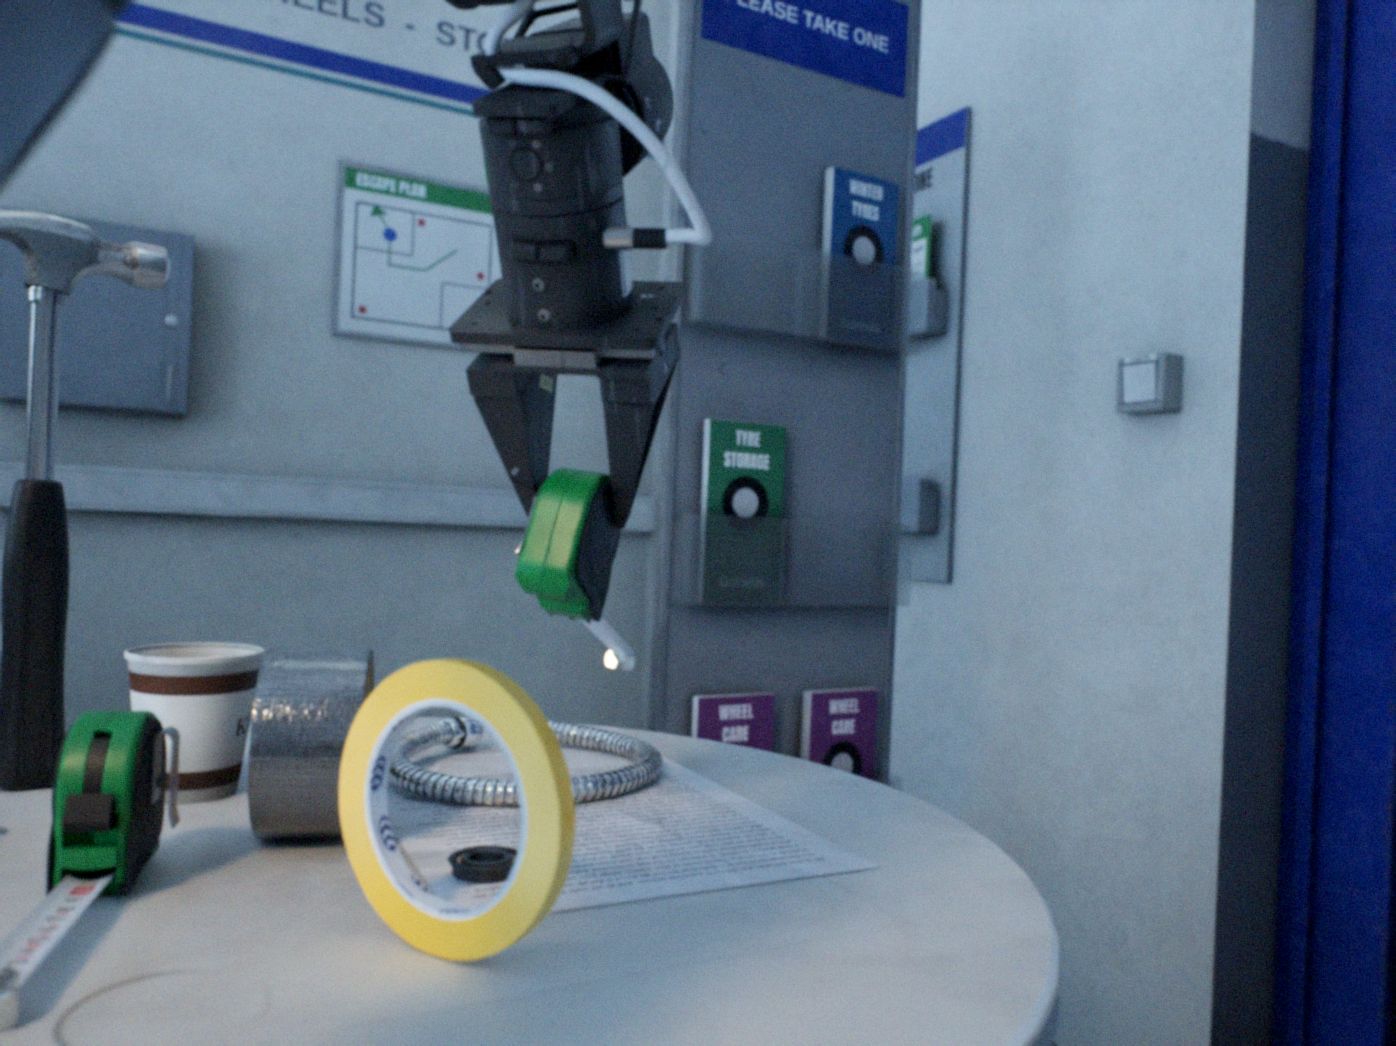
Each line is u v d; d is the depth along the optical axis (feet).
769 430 4.037
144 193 8.111
